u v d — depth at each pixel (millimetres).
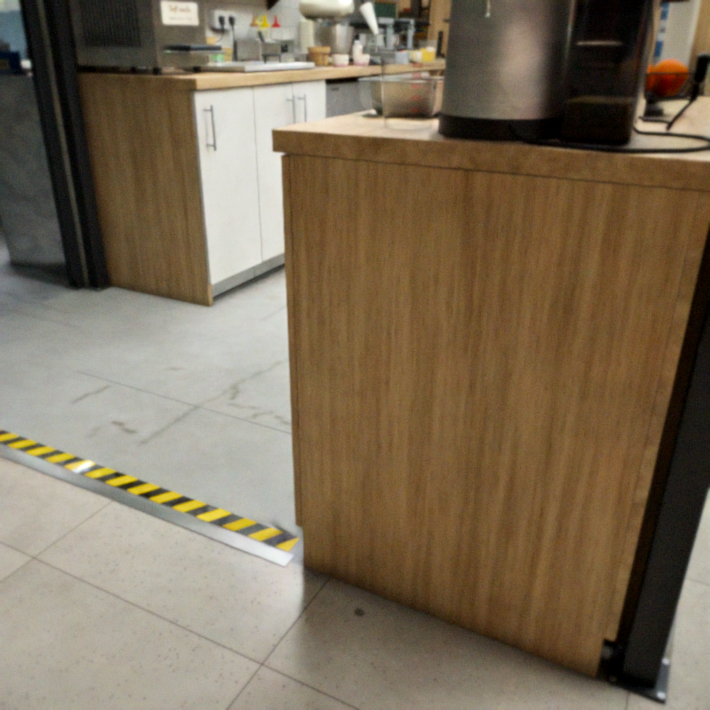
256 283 3164
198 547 1519
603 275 945
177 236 2816
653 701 1172
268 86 2906
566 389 1033
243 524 1590
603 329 973
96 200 2955
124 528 1577
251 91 2810
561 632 1209
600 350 986
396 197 1045
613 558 1104
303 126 1129
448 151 981
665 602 1112
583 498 1089
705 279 979
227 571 1452
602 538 1100
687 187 856
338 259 1135
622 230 911
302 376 1267
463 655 1257
